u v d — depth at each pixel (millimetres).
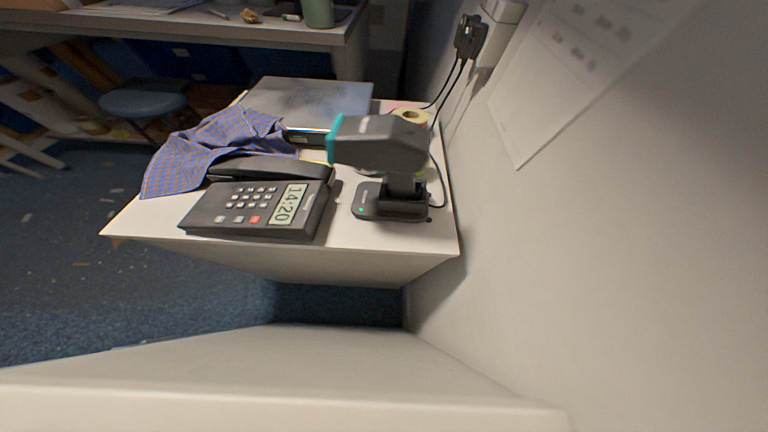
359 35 872
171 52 1538
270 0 662
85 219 1130
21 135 1209
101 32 619
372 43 1475
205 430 138
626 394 137
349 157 234
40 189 1234
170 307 898
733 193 104
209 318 880
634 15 153
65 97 1193
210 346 332
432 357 338
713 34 116
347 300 949
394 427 143
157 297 919
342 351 347
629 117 152
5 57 765
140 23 542
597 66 176
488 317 300
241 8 646
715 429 102
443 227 356
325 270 562
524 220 248
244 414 143
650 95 141
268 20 582
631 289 140
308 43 565
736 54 107
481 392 199
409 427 143
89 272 967
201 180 360
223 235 327
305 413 145
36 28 617
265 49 2755
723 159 108
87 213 1153
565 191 197
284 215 292
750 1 105
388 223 355
